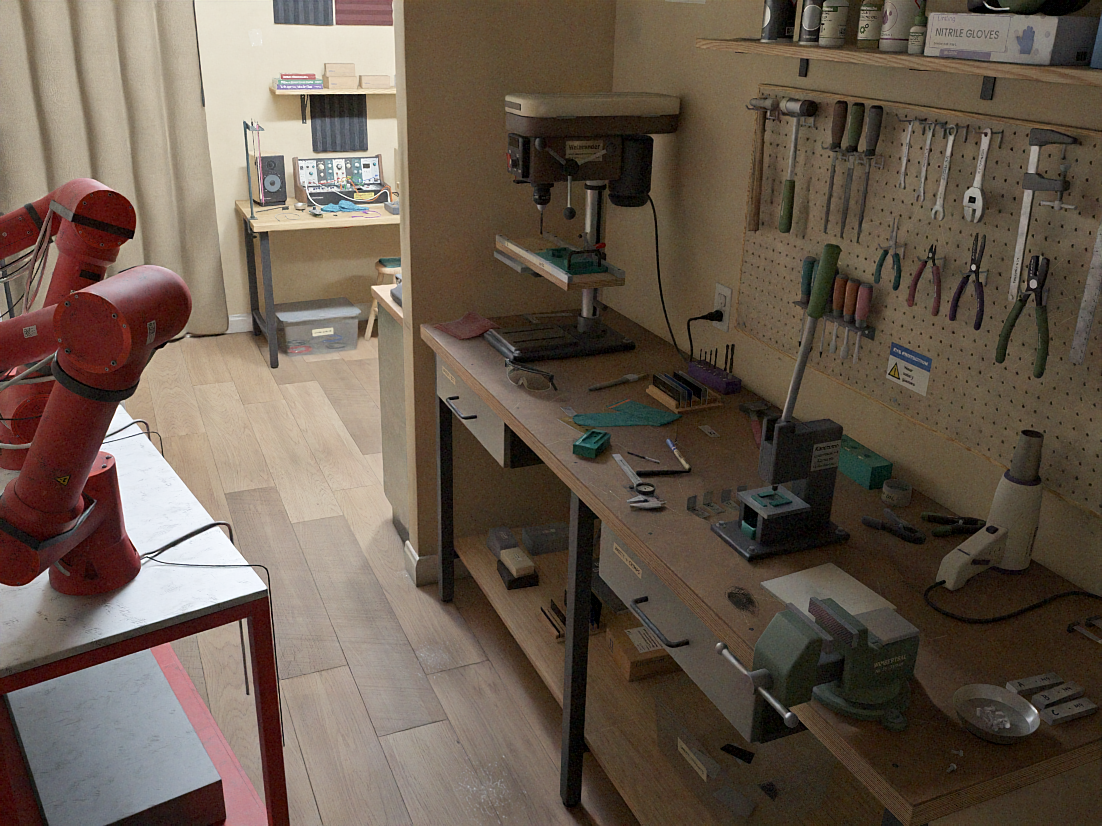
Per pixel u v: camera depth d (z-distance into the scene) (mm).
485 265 2968
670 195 2709
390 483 3540
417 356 2984
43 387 2001
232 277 5534
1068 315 1593
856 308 1996
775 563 1692
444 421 2939
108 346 1376
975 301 1762
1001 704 1345
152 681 2269
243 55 5161
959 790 1216
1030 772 1266
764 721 1523
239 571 1801
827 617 1318
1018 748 1282
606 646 2626
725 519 1833
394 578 3298
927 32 1598
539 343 2630
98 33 4787
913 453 1985
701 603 1590
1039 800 1805
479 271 2967
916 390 1921
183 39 4943
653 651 2521
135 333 1374
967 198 1700
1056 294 1608
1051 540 1708
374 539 3531
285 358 5256
